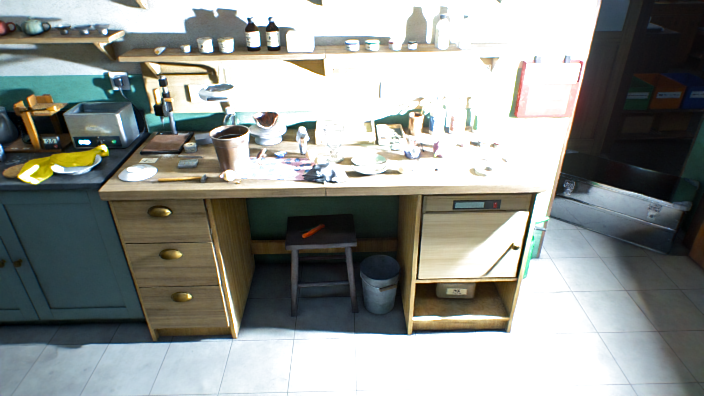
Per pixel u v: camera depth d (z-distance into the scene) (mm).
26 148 2143
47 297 2209
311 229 2288
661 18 6150
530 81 2220
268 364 2144
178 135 2251
